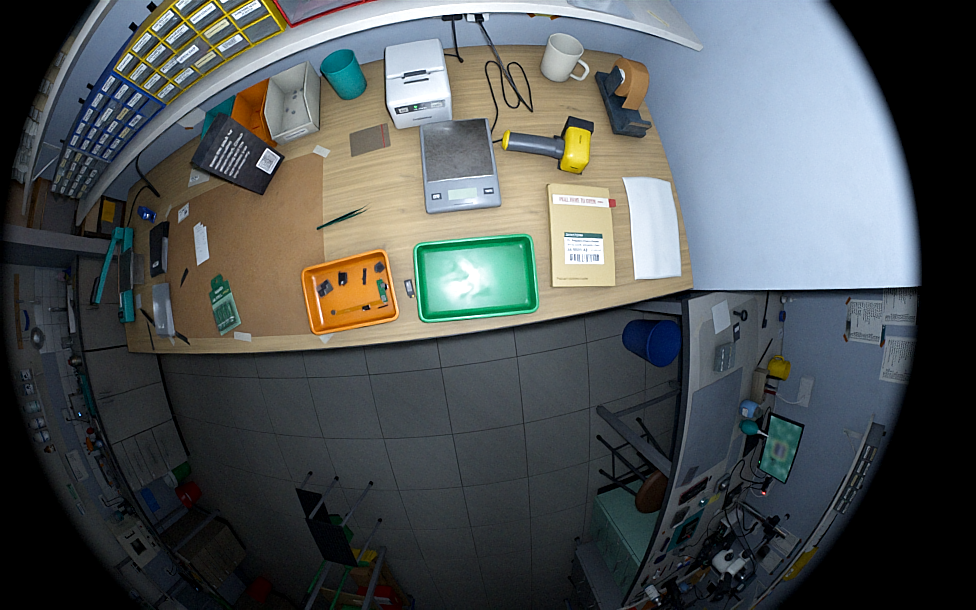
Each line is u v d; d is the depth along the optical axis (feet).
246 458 4.409
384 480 4.392
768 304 1.922
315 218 1.587
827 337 1.111
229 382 4.478
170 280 1.585
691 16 0.814
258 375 4.484
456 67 1.620
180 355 4.506
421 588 4.233
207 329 1.567
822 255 0.520
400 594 3.847
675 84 1.313
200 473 4.372
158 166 1.635
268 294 1.572
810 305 1.444
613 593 2.268
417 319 1.560
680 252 1.562
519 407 4.435
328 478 4.394
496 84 1.612
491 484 4.377
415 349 4.487
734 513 1.690
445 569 4.271
